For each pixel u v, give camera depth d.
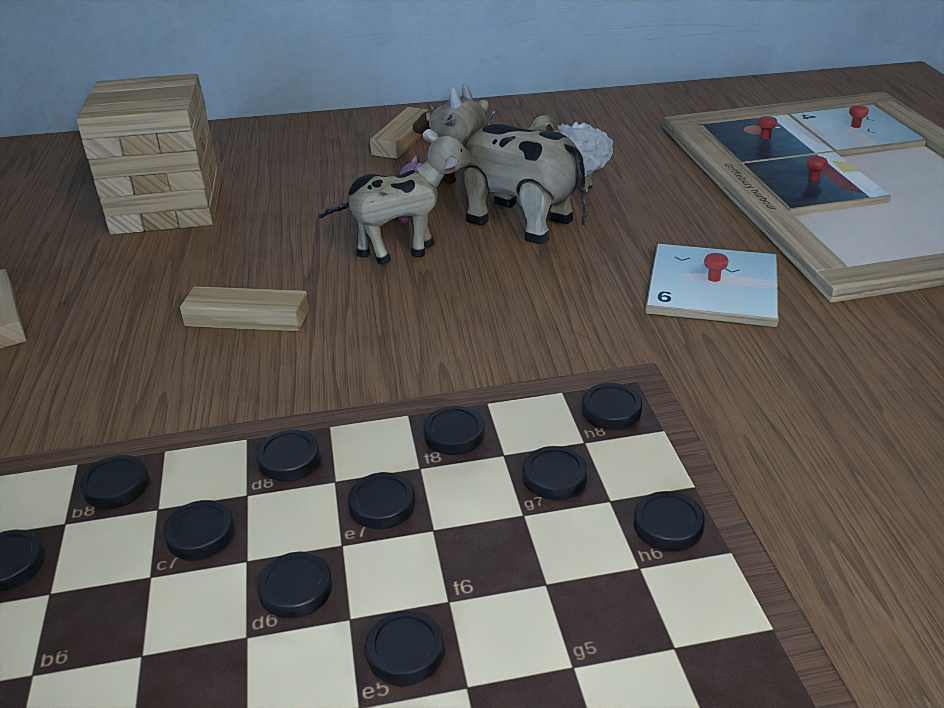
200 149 0.684
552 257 0.649
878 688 0.371
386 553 0.420
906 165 0.738
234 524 0.437
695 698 0.357
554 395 0.507
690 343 0.563
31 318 0.607
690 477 0.453
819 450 0.484
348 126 0.848
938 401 0.512
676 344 0.562
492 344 0.568
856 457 0.479
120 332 0.591
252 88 0.885
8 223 0.716
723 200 0.710
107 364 0.564
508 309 0.599
